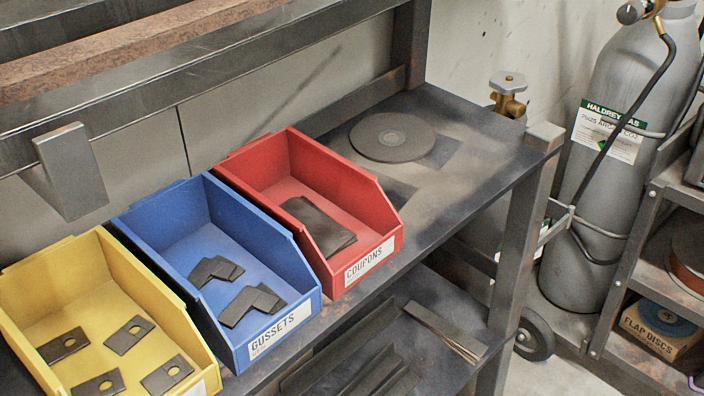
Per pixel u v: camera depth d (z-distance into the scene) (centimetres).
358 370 103.2
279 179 79.0
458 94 117.6
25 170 37.8
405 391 99.9
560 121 158.4
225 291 65.7
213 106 77.2
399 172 81.0
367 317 108.4
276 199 76.7
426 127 87.5
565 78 148.5
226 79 43.3
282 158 77.6
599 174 137.7
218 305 64.3
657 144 130.9
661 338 147.2
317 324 62.8
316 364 103.7
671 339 146.8
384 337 108.0
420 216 74.5
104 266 65.8
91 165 36.0
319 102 90.8
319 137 87.2
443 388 100.6
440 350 105.9
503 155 83.3
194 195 70.0
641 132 123.9
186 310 60.4
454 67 112.4
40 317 63.3
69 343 61.5
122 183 73.0
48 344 61.1
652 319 149.8
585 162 139.0
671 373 146.2
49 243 70.1
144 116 40.1
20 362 60.6
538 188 87.1
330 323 62.8
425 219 74.1
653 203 120.9
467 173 80.6
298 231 63.4
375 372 102.5
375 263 67.4
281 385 99.1
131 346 60.6
